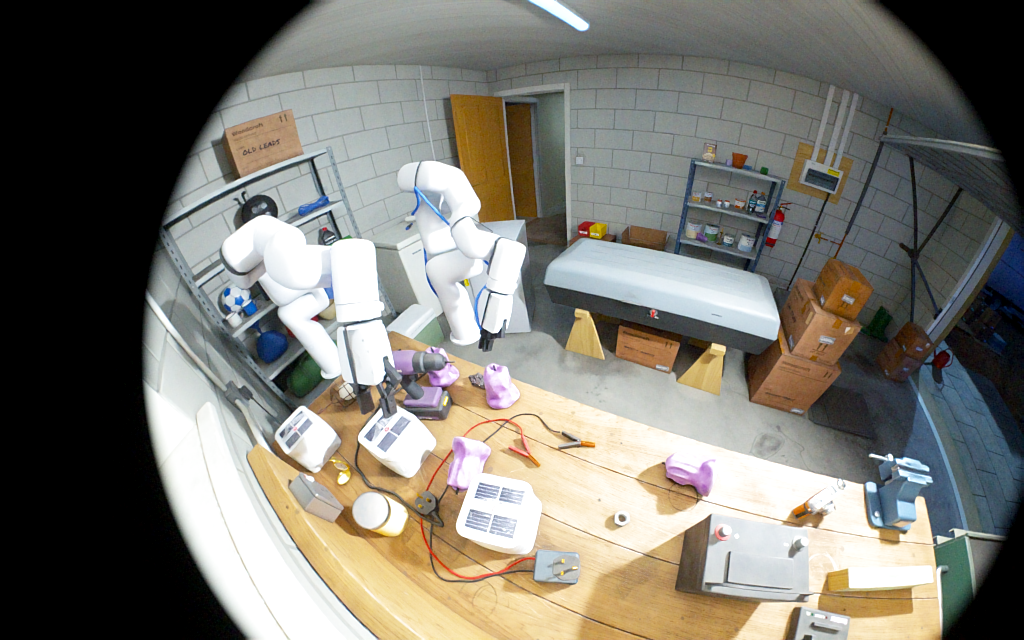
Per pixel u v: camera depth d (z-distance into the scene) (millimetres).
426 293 2231
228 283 1006
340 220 1728
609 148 2683
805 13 622
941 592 286
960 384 1927
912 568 304
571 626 370
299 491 333
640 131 2448
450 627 292
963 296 1445
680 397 1873
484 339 737
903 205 1736
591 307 1766
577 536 498
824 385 1501
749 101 1863
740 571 322
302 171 1260
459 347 2181
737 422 1719
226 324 992
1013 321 4082
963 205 1285
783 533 361
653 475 599
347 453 575
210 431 220
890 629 261
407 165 598
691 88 1979
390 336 929
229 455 219
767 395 1743
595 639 354
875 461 1414
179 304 441
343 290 329
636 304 1577
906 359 1799
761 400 1794
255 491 278
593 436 673
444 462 597
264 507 266
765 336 1408
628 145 2592
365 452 586
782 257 2737
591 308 1774
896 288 2259
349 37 750
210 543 118
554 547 479
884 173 1669
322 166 1391
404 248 1872
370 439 507
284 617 109
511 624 364
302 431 491
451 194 631
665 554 471
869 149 1615
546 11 1047
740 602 388
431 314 2031
